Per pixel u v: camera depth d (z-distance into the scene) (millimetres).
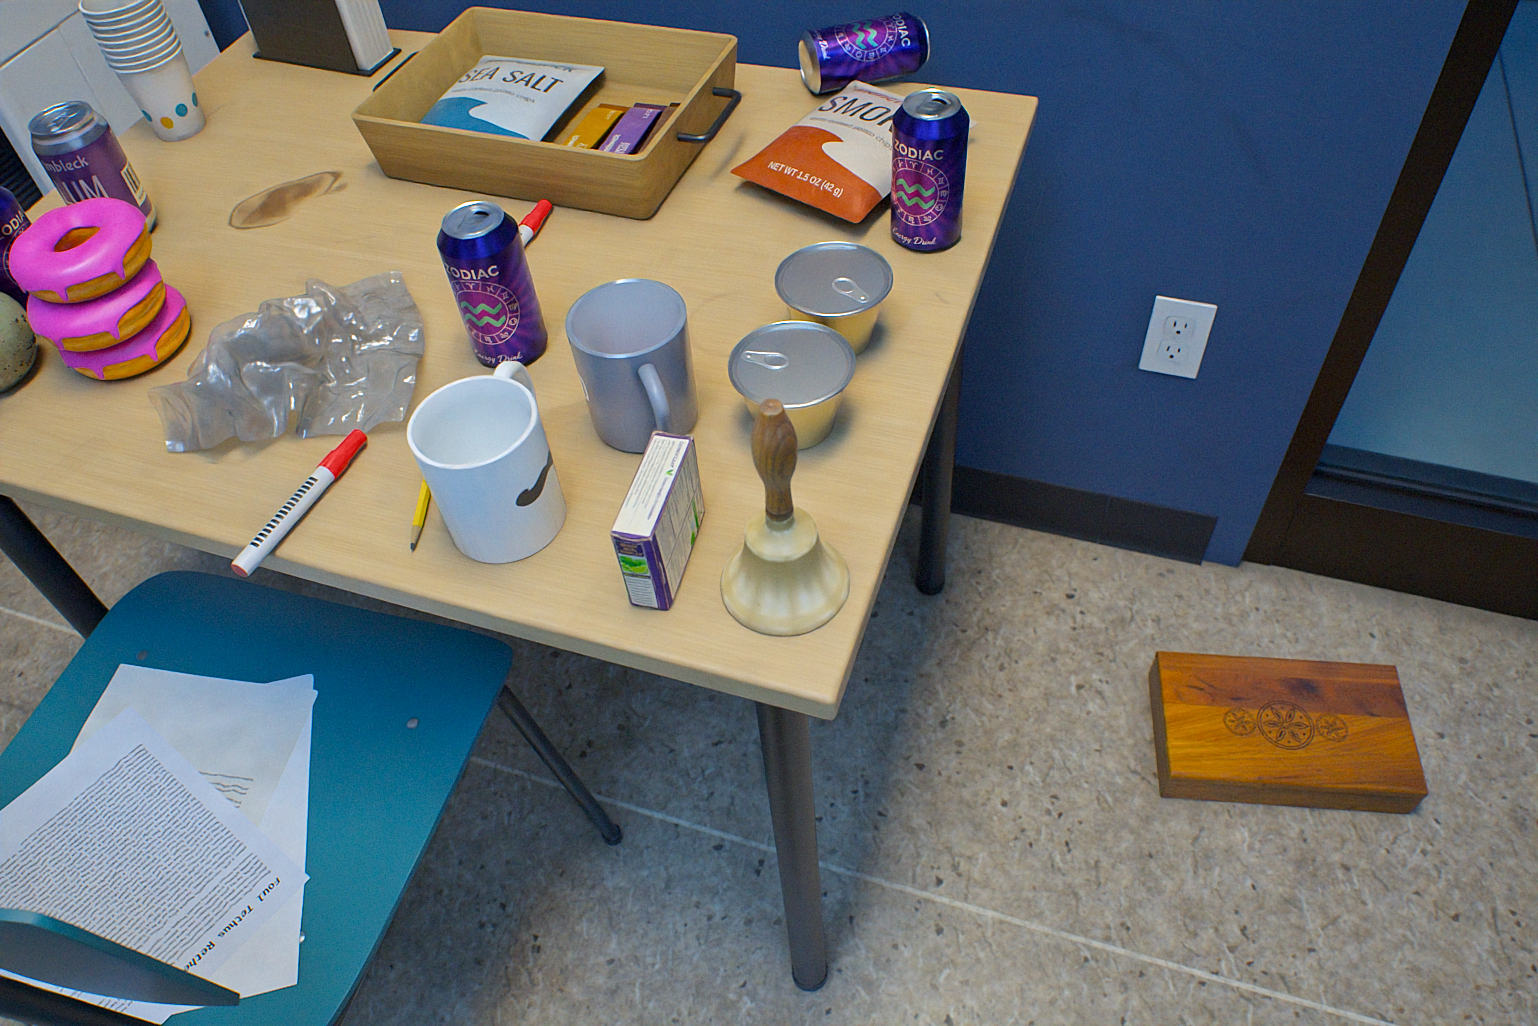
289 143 1104
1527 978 1202
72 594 1122
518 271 802
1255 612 1542
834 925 1301
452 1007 1267
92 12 1007
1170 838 1341
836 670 665
